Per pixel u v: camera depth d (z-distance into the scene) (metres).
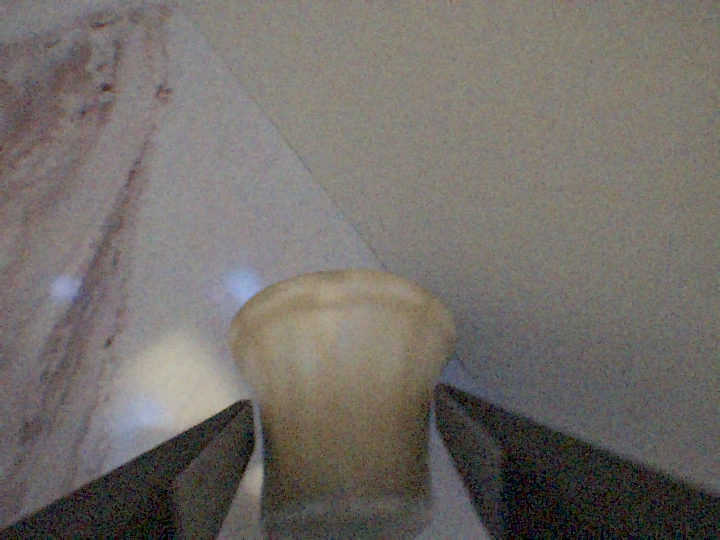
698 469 0.099
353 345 0.080
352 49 0.112
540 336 0.122
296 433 0.072
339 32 0.112
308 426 0.072
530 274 0.107
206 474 0.058
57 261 0.167
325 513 0.061
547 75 0.069
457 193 0.112
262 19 0.148
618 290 0.085
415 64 0.094
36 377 0.152
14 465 0.142
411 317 0.087
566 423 0.144
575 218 0.083
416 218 0.143
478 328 0.157
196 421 0.162
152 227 0.181
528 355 0.136
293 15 0.127
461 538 0.174
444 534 0.173
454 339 0.103
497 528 0.054
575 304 0.100
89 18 0.207
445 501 0.177
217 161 0.200
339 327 0.081
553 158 0.078
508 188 0.094
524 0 0.064
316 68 0.136
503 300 0.128
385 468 0.067
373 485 0.064
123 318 0.166
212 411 0.164
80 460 0.147
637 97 0.059
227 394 0.168
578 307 0.099
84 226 0.174
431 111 0.100
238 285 0.184
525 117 0.078
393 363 0.082
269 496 0.069
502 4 0.067
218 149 0.203
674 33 0.051
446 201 0.120
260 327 0.087
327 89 0.139
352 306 0.082
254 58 0.179
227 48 0.202
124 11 0.214
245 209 0.196
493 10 0.070
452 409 0.076
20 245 0.165
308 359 0.080
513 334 0.136
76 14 0.206
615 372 0.103
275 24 0.142
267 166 0.207
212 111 0.209
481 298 0.139
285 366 0.081
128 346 0.164
